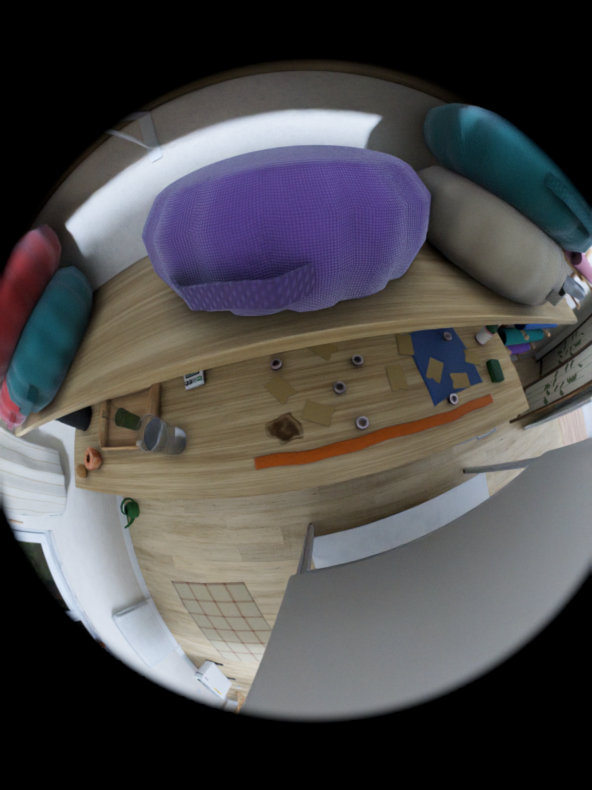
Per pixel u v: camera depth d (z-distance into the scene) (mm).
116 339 217
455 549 382
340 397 659
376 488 1358
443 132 70
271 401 661
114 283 284
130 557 995
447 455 1406
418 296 217
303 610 309
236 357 209
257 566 1156
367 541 1032
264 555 1193
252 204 85
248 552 1199
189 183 79
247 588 1072
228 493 561
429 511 1070
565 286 335
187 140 112
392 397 654
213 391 680
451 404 622
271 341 198
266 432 627
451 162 115
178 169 164
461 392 651
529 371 1638
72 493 696
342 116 124
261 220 93
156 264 133
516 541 240
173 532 1222
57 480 506
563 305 249
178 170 166
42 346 120
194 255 112
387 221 102
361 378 680
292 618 277
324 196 85
